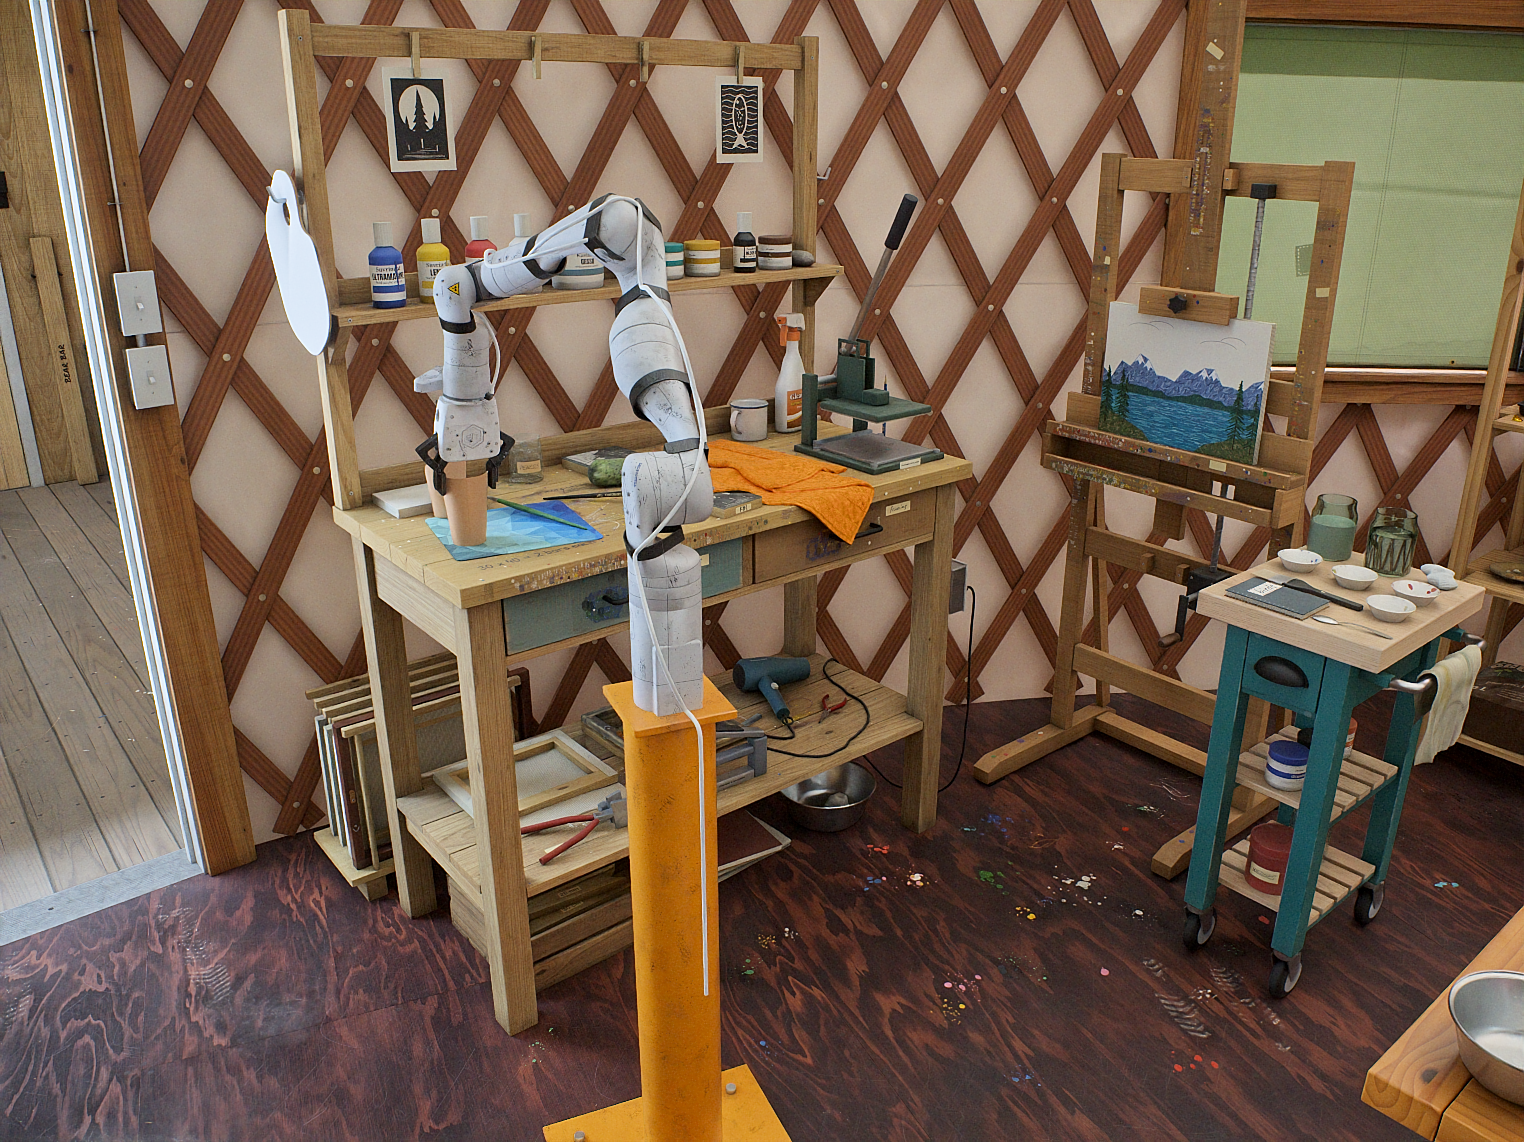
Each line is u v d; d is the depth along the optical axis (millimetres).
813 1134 1936
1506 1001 1096
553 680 2995
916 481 2394
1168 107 2915
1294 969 2199
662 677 1481
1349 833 2764
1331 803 2067
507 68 2449
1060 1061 2088
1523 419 2768
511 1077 2053
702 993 1659
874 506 2373
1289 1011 2198
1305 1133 1920
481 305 1826
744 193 2771
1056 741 3118
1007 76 2795
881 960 2353
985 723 3297
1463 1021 1086
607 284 2347
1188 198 2936
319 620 2660
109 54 2052
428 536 2035
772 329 2874
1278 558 2284
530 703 2686
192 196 2271
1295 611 2000
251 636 2551
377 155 2424
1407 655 2147
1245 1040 2129
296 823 2735
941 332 3021
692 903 1597
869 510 2367
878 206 2875
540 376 2703
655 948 1621
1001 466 3143
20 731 3227
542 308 2681
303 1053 2098
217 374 2357
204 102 2207
